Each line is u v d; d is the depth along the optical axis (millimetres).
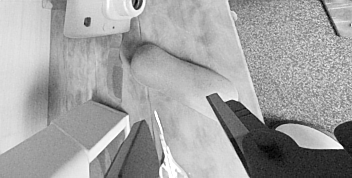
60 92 401
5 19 417
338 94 568
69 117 245
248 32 771
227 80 138
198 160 166
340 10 581
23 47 436
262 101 704
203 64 175
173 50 202
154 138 209
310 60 623
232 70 156
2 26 408
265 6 739
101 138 187
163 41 214
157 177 61
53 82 437
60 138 196
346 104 553
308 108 611
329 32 600
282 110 658
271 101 684
